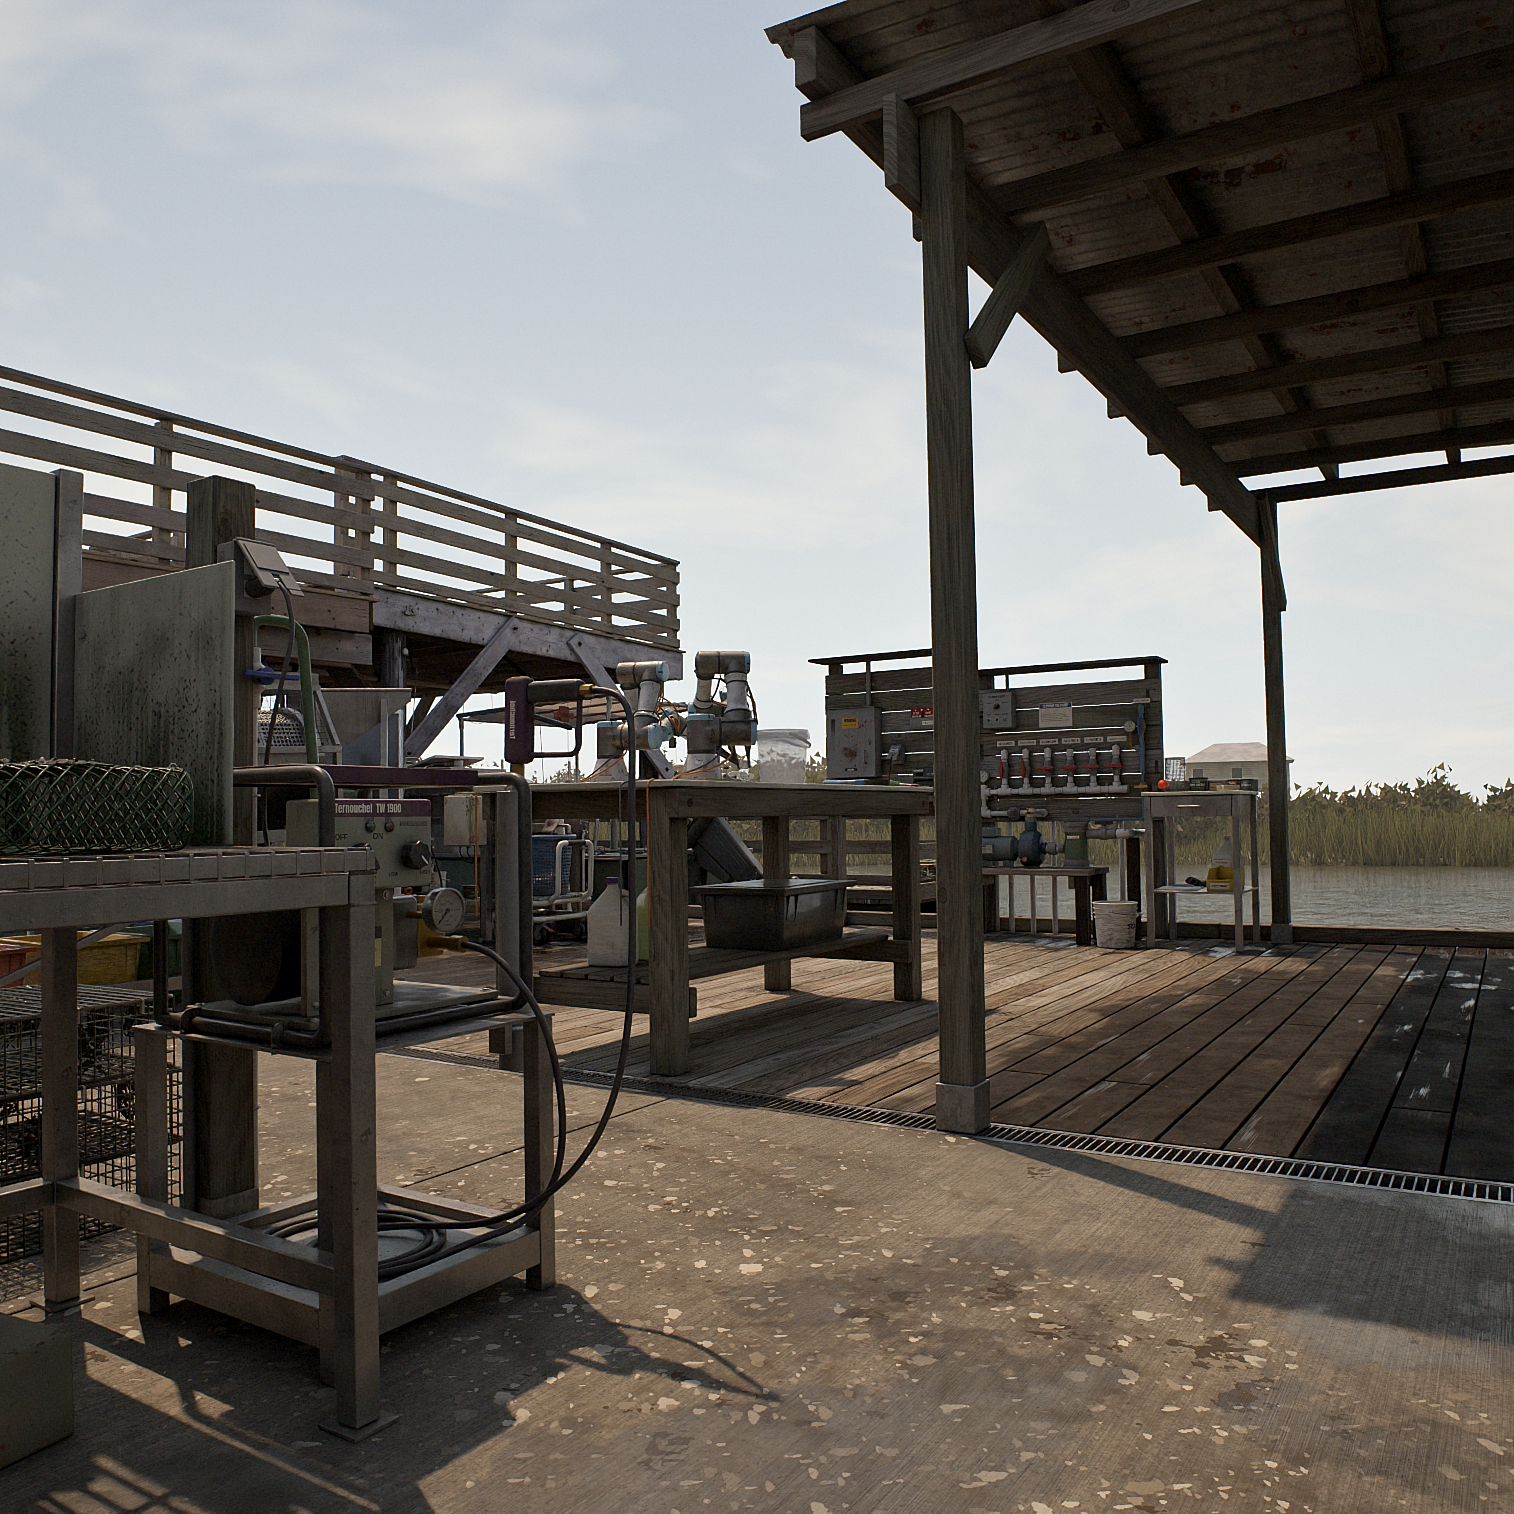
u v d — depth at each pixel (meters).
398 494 10.553
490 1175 2.556
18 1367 1.385
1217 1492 1.306
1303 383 4.950
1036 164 3.703
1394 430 6.214
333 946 1.502
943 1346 1.699
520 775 1.989
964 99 3.351
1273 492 6.892
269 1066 3.707
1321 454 6.138
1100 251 4.289
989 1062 3.659
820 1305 1.853
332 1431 1.460
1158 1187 2.405
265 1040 1.699
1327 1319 1.751
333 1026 1.498
